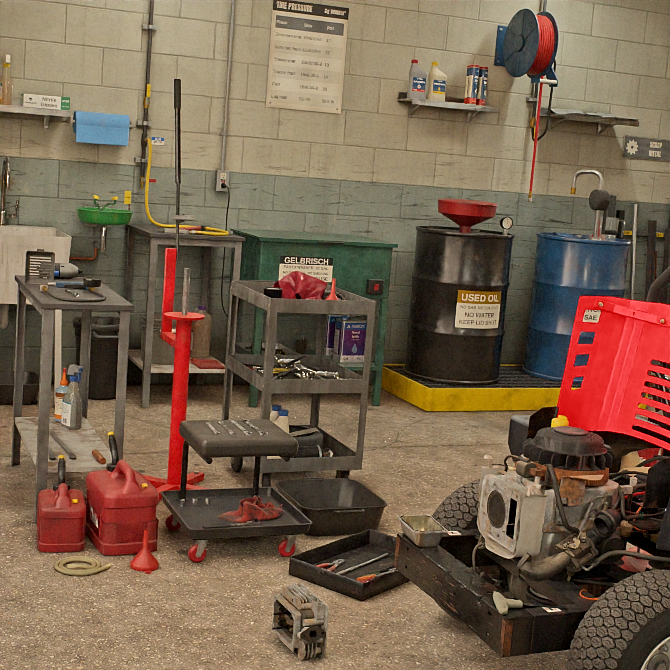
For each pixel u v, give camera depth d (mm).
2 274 5451
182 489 4001
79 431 4464
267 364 4311
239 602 3404
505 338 7258
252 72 6351
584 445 2854
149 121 6147
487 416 6278
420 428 5862
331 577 3554
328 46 6486
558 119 7138
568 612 2662
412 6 6644
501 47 6896
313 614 3048
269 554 3835
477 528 3246
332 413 6047
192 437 3782
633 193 7442
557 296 6756
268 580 3600
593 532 2809
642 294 7604
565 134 7175
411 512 4427
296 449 3802
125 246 6246
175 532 3979
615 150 7335
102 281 6231
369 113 6654
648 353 3149
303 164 6554
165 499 3925
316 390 4409
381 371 6294
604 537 2797
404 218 6852
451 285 6352
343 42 6516
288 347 6708
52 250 5514
